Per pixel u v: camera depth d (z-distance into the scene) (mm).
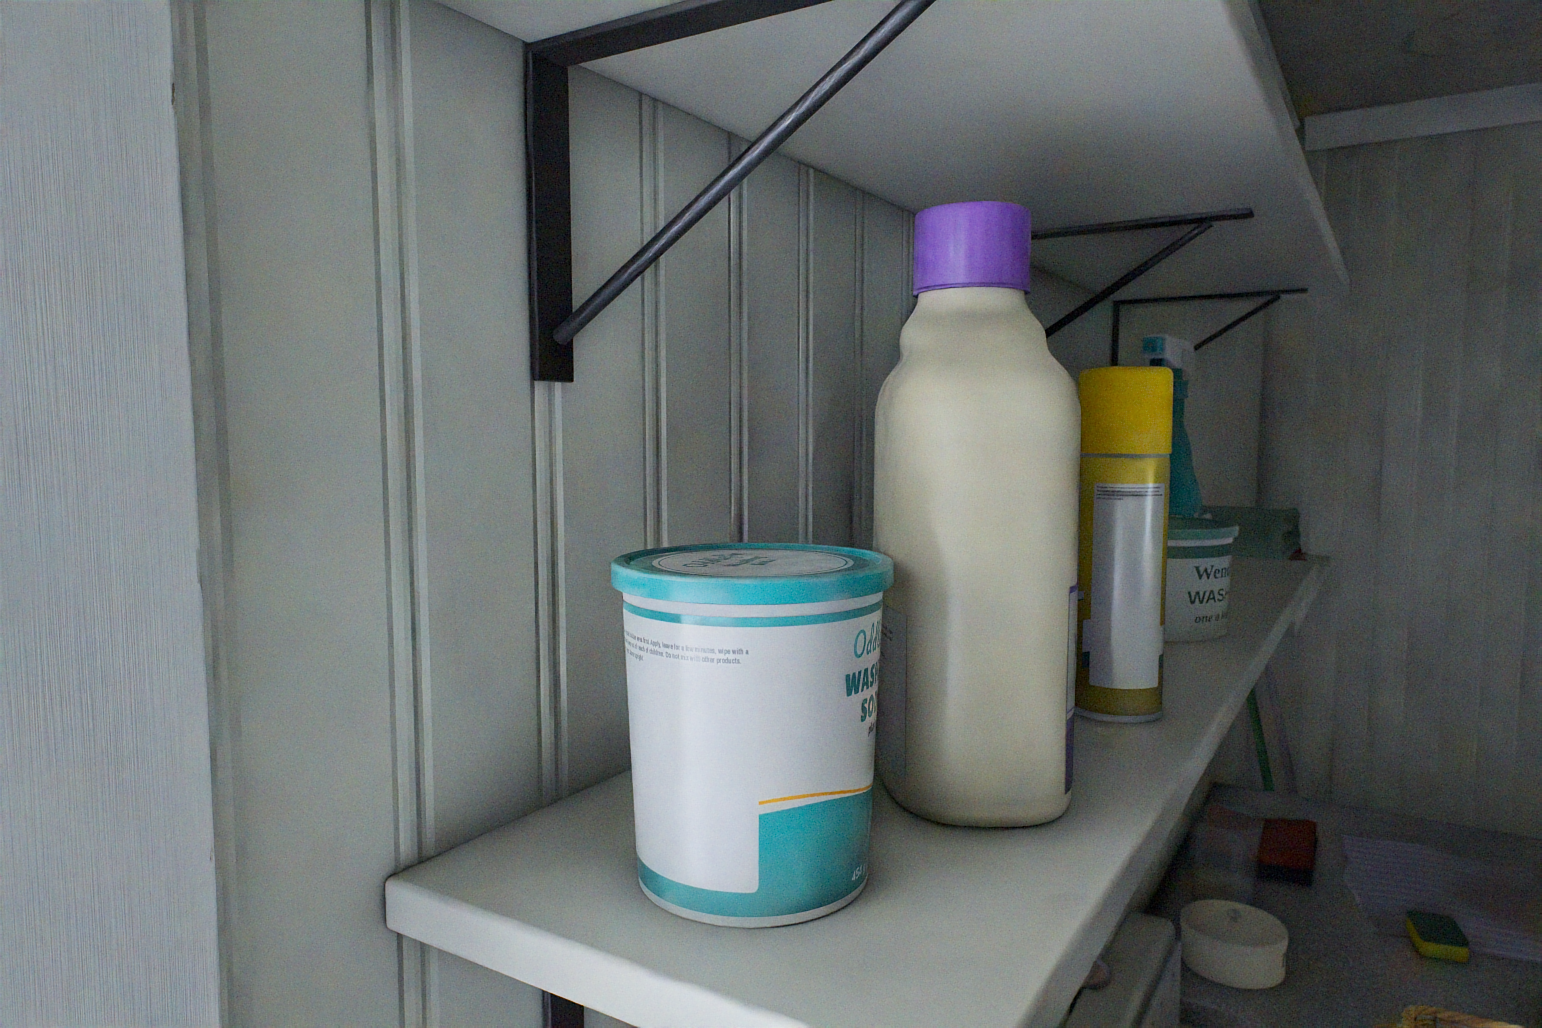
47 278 284
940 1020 308
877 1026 305
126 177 300
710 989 325
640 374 532
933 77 493
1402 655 2711
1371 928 1694
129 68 299
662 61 472
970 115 553
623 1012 343
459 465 432
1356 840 2048
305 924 381
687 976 333
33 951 289
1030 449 433
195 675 323
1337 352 2737
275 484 362
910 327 493
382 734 406
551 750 488
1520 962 1591
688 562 395
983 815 447
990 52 461
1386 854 1983
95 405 295
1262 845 1916
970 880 403
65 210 287
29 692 285
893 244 784
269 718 365
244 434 352
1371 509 2723
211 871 331
